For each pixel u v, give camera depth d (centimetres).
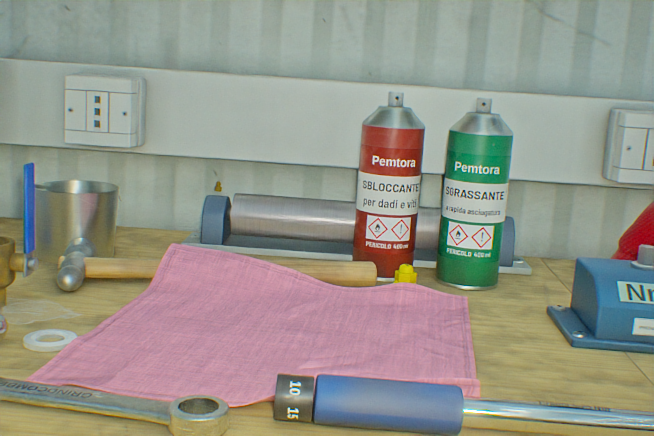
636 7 96.7
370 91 94.8
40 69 96.5
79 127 92.3
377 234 84.5
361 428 50.6
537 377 61.1
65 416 49.6
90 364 57.7
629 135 89.1
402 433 50.3
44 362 57.8
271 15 99.0
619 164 89.9
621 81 98.6
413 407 48.9
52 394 50.4
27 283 76.6
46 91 96.9
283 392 49.0
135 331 65.1
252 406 52.8
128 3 99.4
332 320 70.9
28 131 98.0
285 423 50.6
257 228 93.8
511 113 94.4
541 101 94.0
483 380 59.9
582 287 73.4
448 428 49.2
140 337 63.8
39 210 83.7
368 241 85.1
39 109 97.4
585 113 94.0
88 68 96.1
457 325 71.8
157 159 102.8
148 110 96.7
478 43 98.4
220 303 73.9
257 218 93.3
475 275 83.9
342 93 95.1
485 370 61.9
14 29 101.3
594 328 68.9
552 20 97.0
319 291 79.1
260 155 97.0
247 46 99.6
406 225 84.9
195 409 50.4
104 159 103.9
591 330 69.7
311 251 93.5
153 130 97.1
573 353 67.0
